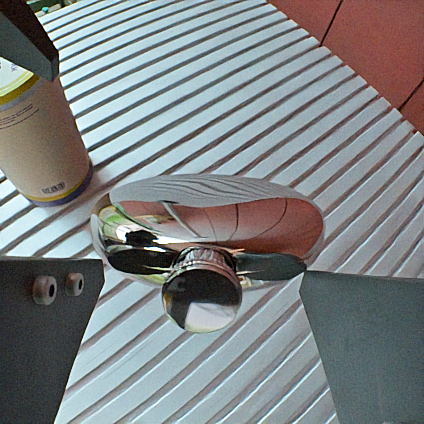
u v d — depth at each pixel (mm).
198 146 469
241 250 98
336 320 88
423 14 491
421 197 492
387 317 64
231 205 118
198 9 598
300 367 366
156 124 474
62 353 78
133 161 443
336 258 428
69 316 83
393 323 61
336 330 87
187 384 343
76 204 416
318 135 510
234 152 482
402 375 55
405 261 444
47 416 66
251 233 102
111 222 111
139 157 447
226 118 497
